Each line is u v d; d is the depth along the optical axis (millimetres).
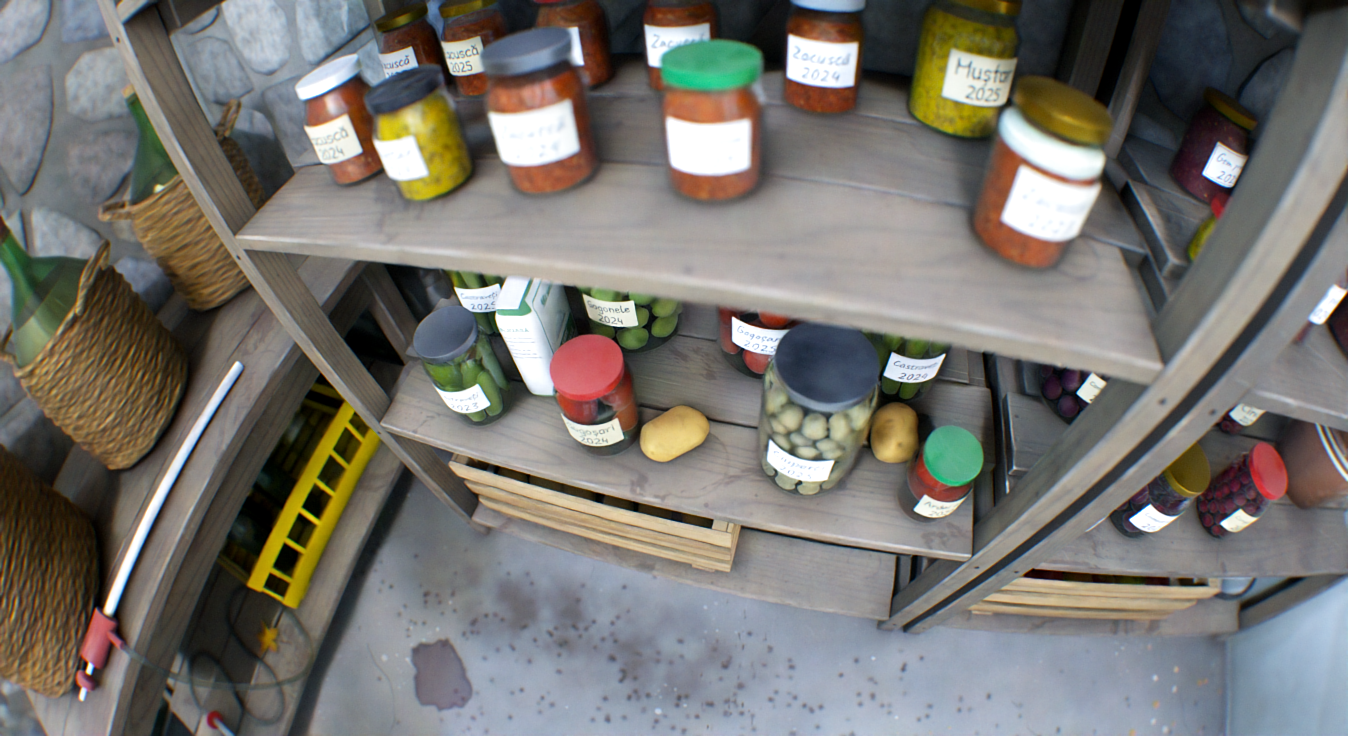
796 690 845
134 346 503
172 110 303
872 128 430
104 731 280
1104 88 416
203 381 642
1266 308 200
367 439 1019
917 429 649
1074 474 365
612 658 901
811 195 367
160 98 285
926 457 506
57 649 277
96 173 555
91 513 484
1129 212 387
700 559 860
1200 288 225
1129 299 293
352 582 989
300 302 529
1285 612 550
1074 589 640
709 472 634
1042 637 836
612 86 507
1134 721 675
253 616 802
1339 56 81
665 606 961
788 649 894
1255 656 593
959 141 417
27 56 296
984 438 632
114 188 609
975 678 812
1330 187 122
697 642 914
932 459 502
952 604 693
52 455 520
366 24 597
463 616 952
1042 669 796
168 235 592
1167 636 766
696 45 320
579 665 893
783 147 411
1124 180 421
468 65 486
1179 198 373
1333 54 85
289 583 845
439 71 342
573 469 645
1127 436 312
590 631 934
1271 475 398
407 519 1087
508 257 345
